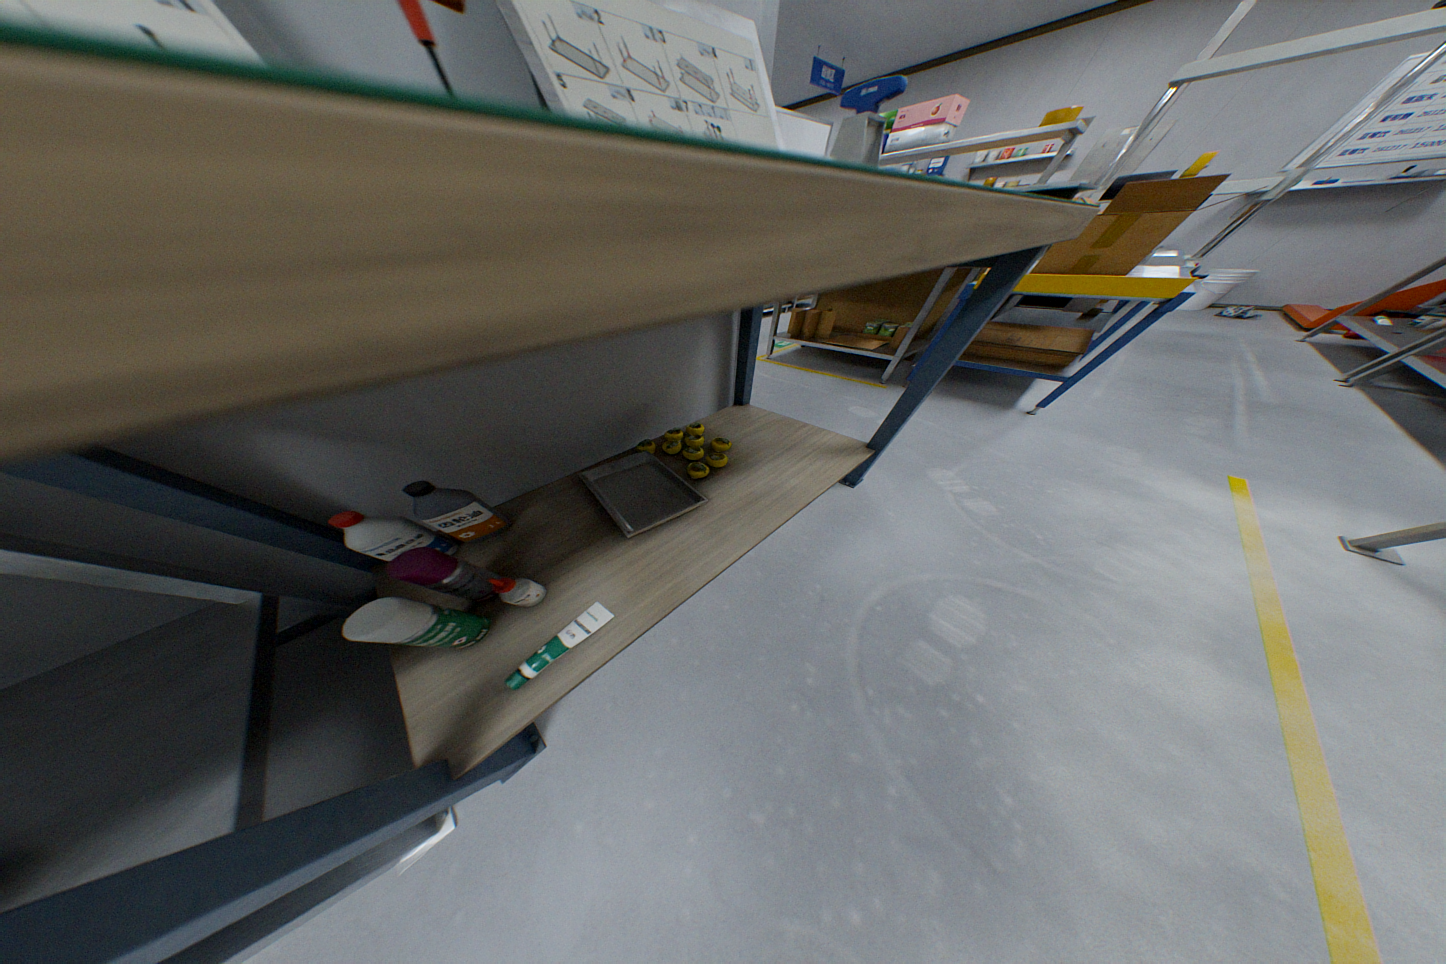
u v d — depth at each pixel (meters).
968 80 2.967
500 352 0.065
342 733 0.554
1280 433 1.199
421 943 0.382
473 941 0.382
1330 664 0.582
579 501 0.755
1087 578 0.741
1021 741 0.511
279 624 0.650
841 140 0.495
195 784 0.340
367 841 0.275
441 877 0.422
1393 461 1.042
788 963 0.363
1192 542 0.812
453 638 0.439
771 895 0.401
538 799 0.478
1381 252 2.310
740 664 0.619
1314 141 2.215
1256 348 1.970
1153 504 0.925
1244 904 0.383
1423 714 0.520
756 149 0.075
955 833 0.436
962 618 0.676
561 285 0.064
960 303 1.297
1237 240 2.630
